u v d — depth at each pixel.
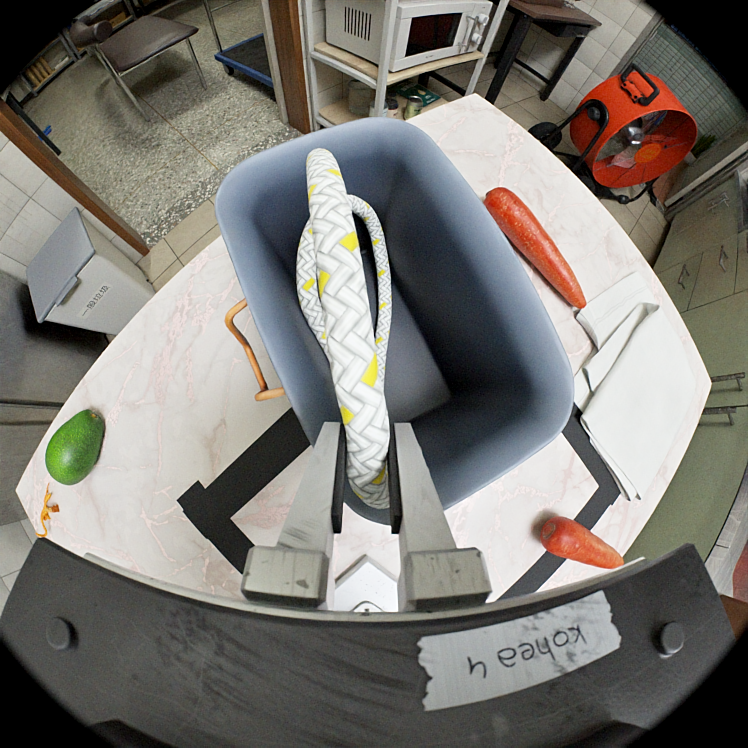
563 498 0.272
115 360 0.262
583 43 0.818
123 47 0.724
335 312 0.071
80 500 0.237
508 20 0.968
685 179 1.169
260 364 0.271
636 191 1.285
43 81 1.123
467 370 0.224
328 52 0.706
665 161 0.837
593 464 0.278
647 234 1.239
